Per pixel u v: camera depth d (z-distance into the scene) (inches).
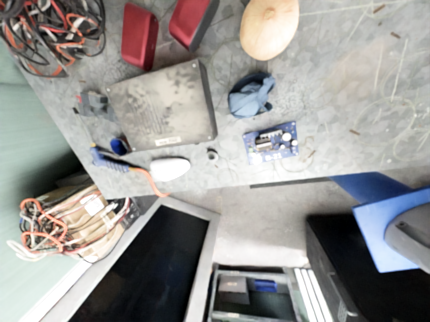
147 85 9.94
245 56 10.39
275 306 66.06
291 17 7.56
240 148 13.38
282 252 64.52
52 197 25.00
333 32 9.05
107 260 35.93
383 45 8.90
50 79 13.93
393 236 15.23
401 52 8.88
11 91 26.47
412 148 10.91
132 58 10.40
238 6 9.34
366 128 10.90
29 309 24.48
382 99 10.00
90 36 10.93
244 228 62.53
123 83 10.24
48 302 26.56
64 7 10.63
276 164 13.40
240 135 12.87
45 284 26.67
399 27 8.47
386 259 17.64
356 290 31.55
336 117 10.95
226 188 55.35
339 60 9.56
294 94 10.82
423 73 9.10
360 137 11.22
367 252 37.71
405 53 8.87
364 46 9.07
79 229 24.08
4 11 8.43
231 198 56.94
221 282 69.33
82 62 12.68
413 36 8.52
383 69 9.35
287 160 13.05
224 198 57.58
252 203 56.11
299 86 10.51
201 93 9.57
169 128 10.98
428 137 10.44
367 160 11.83
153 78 9.73
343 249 39.71
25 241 20.82
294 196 51.45
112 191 19.12
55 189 28.92
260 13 7.66
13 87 26.78
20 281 24.06
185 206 59.55
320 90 10.43
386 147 11.19
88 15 10.07
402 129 10.52
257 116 11.94
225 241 68.37
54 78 13.81
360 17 8.58
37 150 28.49
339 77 9.93
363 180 21.49
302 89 10.60
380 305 28.74
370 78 9.65
